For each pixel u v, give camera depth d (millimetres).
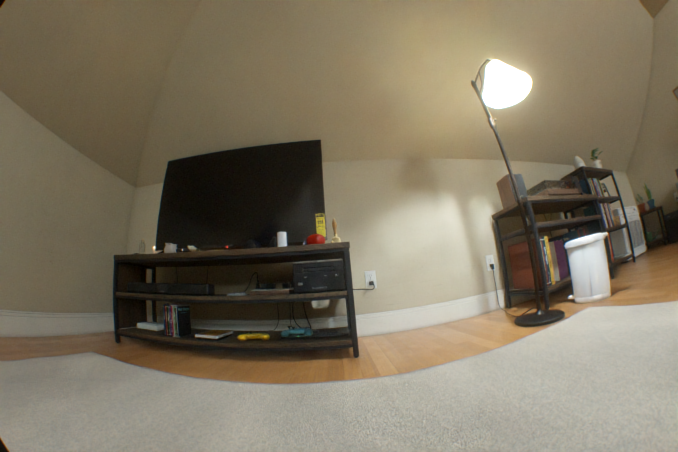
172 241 1235
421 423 377
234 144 1530
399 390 562
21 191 479
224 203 1314
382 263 1517
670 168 1164
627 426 105
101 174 1162
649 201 1497
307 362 922
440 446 285
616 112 1473
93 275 1042
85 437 150
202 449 271
